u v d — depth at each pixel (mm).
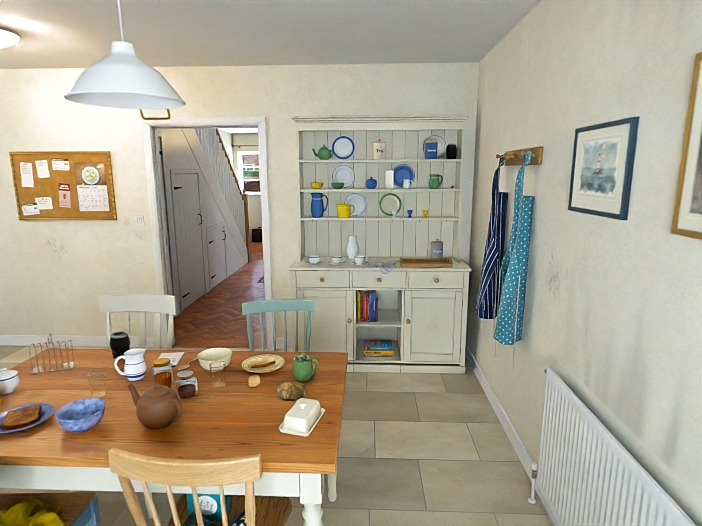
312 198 3745
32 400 1726
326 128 3586
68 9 2422
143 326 2424
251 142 10216
